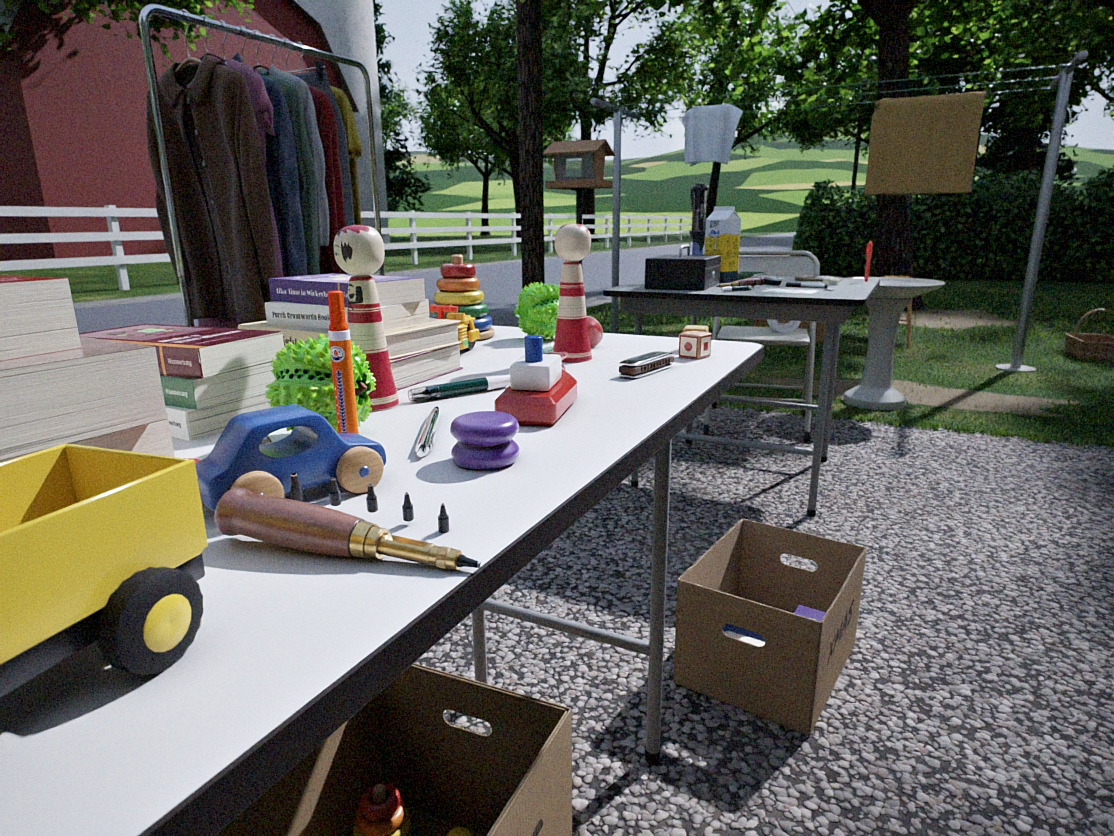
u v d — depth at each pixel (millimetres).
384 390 711
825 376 2128
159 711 273
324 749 997
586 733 1307
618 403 731
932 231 11154
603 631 1221
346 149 2463
